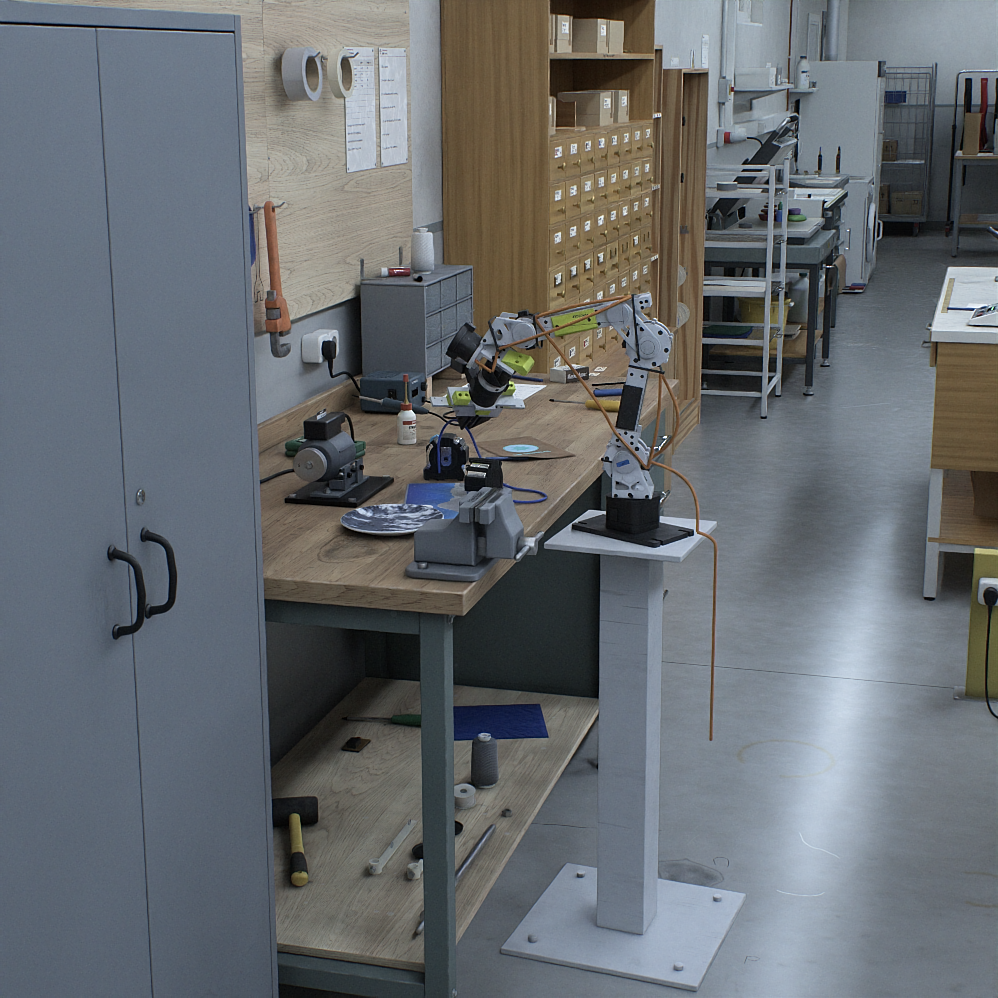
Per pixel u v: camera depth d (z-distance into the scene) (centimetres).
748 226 923.3
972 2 1739.3
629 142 603.5
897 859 384.7
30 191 203.1
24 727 209.2
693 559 616.5
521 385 455.7
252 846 279.6
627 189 605.3
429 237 444.4
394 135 452.8
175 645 247.6
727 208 912.5
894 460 767.8
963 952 344.9
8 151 198.1
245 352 264.7
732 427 838.8
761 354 923.5
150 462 236.5
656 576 335.7
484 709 422.5
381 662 444.2
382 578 285.9
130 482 231.3
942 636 533.0
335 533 313.4
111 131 220.7
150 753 242.1
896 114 1783.9
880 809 410.3
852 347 1071.0
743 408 884.7
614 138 579.1
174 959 254.1
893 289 1340.6
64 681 217.7
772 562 612.3
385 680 443.0
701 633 536.6
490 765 375.2
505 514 285.1
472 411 338.8
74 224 213.2
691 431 830.3
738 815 407.1
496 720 415.4
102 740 228.4
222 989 271.7
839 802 414.1
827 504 692.1
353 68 406.3
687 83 810.1
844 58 1767.3
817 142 1358.4
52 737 215.8
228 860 270.6
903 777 428.5
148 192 231.3
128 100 224.5
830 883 373.5
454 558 287.7
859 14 1771.2
